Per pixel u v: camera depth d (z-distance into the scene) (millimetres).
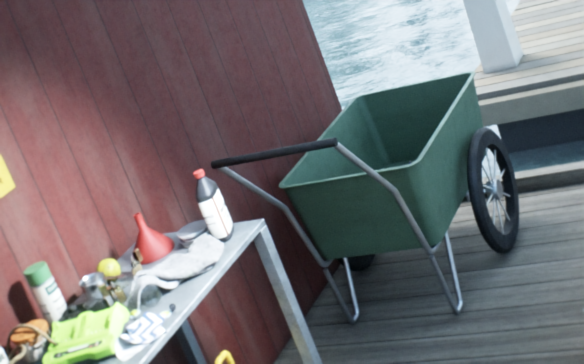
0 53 2845
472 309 3609
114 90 3260
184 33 3671
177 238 3055
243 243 2839
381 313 3822
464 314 3597
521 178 4357
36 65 2965
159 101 3460
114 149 3202
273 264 2960
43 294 2663
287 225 4038
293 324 3019
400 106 4292
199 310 3422
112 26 3315
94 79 3184
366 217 3570
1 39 2859
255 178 3899
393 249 3594
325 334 3822
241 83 3945
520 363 3186
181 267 2730
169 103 3508
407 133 4316
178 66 3598
